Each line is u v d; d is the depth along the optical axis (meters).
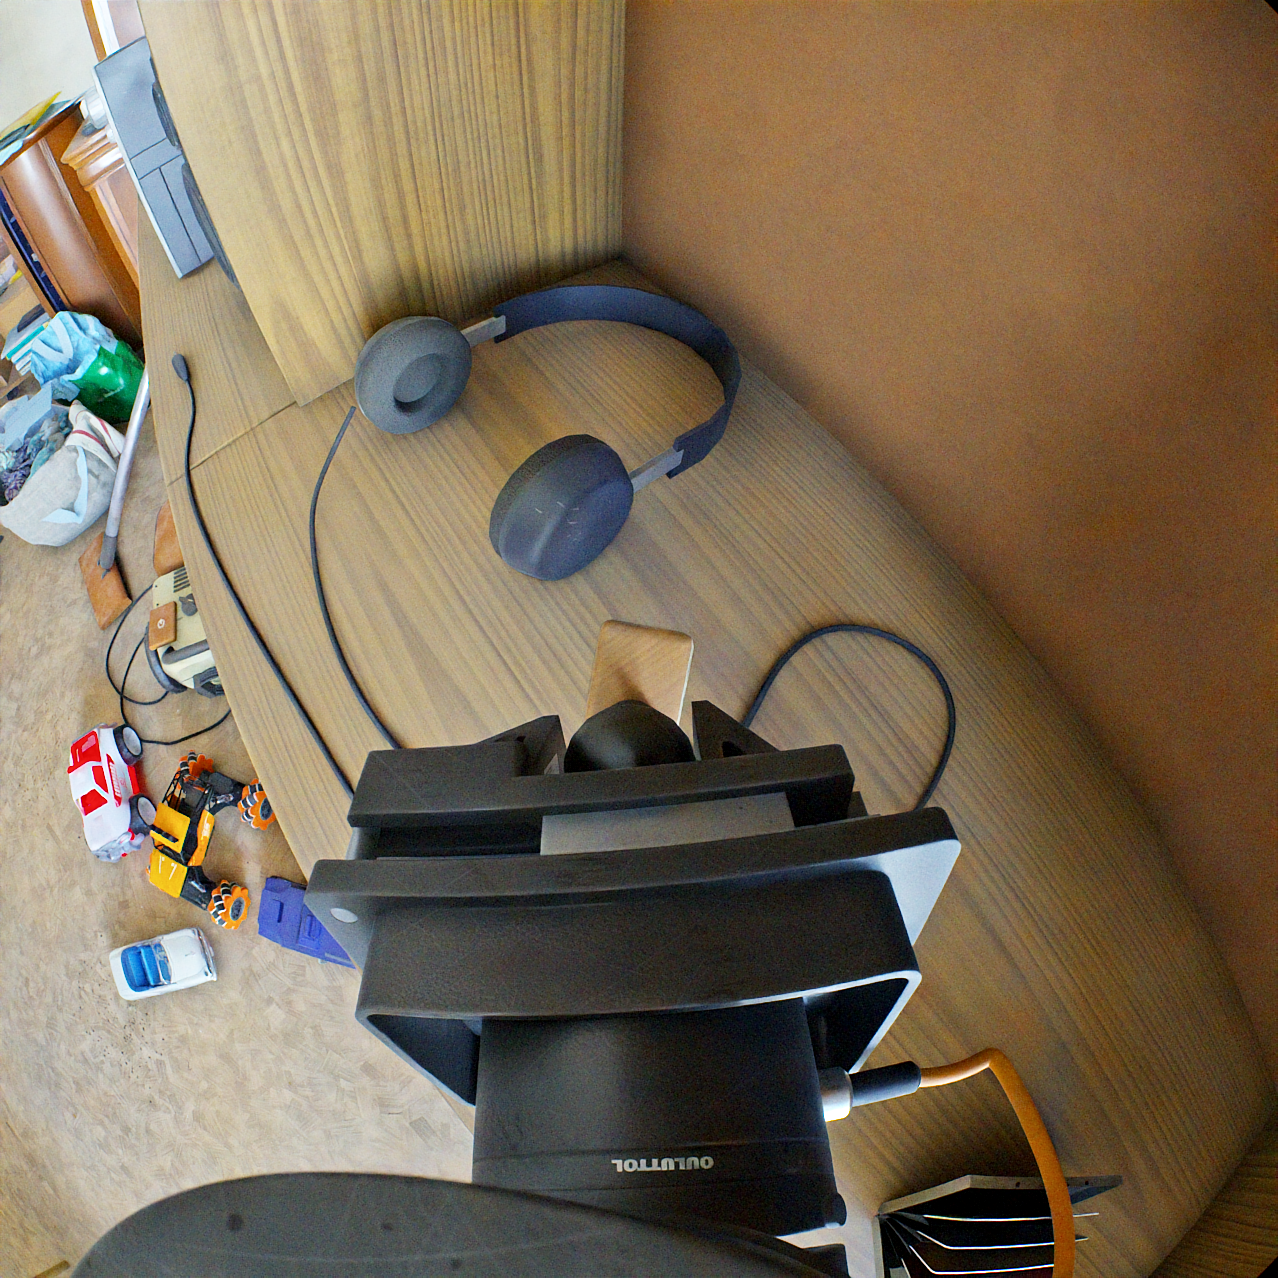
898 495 0.325
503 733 0.147
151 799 1.005
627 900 0.090
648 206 0.348
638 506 0.321
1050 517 0.240
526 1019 0.076
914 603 0.302
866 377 0.295
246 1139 0.747
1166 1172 0.160
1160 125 0.094
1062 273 0.168
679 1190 0.056
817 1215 0.056
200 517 0.319
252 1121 0.766
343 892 0.089
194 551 0.309
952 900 0.243
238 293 0.412
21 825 0.945
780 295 0.310
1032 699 0.282
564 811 0.103
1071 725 0.276
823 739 0.274
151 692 1.095
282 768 0.263
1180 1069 0.191
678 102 0.264
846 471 0.335
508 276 0.370
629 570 0.306
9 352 1.362
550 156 0.306
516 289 0.383
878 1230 0.170
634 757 0.136
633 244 0.388
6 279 1.250
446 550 0.309
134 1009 0.824
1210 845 0.215
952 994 0.226
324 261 0.281
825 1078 0.094
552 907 0.090
